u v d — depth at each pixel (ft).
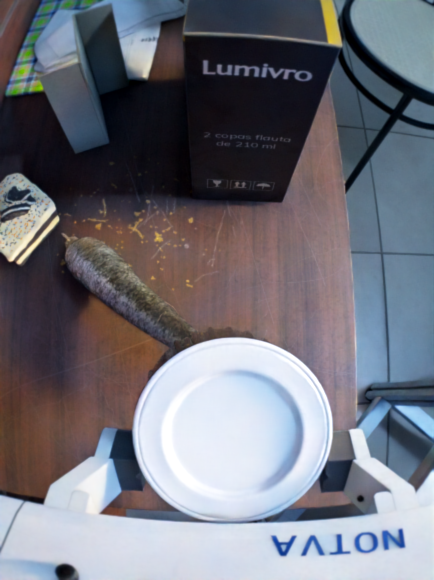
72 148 1.618
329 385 1.453
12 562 0.280
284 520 2.953
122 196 1.577
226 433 0.456
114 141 1.628
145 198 1.578
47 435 1.378
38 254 1.519
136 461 0.455
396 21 2.804
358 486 0.444
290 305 1.510
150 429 0.444
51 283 1.497
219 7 0.791
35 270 1.505
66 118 1.377
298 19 0.791
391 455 3.515
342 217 1.588
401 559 0.291
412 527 0.321
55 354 1.443
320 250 1.557
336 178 1.623
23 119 1.647
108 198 1.574
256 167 1.339
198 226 1.560
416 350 3.733
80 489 0.412
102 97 1.676
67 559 0.296
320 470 0.447
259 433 0.457
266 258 1.543
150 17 1.729
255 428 0.458
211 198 1.580
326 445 0.451
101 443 0.474
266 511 0.438
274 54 0.828
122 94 1.681
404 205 4.044
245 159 1.292
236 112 1.053
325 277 1.536
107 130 1.639
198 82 0.936
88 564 0.295
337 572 0.290
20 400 1.400
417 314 3.808
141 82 1.697
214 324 1.487
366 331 3.759
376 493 0.394
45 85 1.173
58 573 0.273
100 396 1.419
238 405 0.460
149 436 0.443
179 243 1.544
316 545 0.318
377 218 4.003
